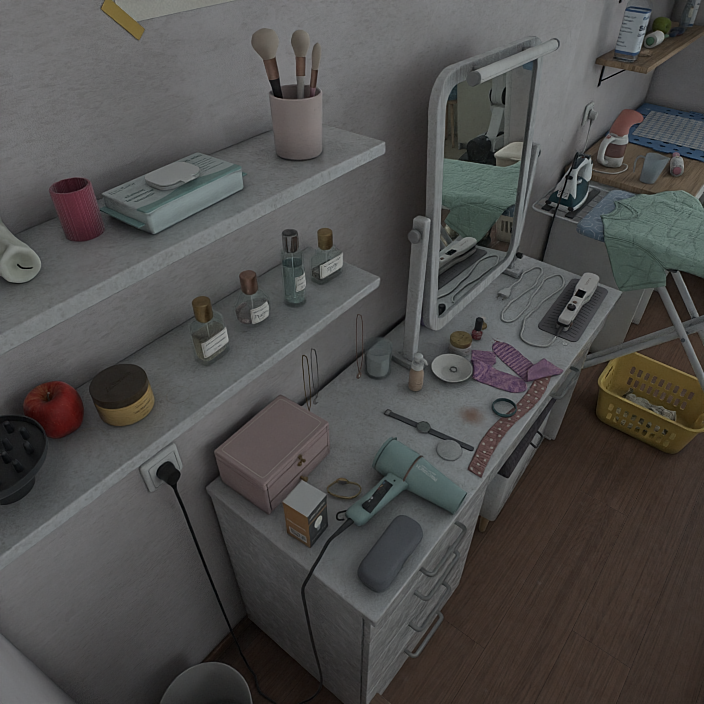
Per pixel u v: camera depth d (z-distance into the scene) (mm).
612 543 1951
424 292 1396
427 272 1354
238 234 1004
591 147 2479
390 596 1039
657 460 2226
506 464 1684
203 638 1555
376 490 1154
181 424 810
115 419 789
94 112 704
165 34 734
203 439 1176
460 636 1715
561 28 1734
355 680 1311
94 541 1039
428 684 1610
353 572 1075
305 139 831
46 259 642
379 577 1018
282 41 894
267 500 1137
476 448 1305
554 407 2199
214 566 1435
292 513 1067
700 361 2676
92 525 1017
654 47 2267
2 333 540
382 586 1019
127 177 782
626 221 1932
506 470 1685
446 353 1557
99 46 673
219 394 854
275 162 849
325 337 1393
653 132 2614
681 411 2389
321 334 1373
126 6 676
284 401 1268
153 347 935
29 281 608
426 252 1285
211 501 1298
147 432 795
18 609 954
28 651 1017
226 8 788
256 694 1588
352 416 1380
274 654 1673
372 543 1122
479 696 1585
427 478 1160
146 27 709
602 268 2456
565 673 1629
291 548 1113
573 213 1991
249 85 881
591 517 2032
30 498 710
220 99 849
